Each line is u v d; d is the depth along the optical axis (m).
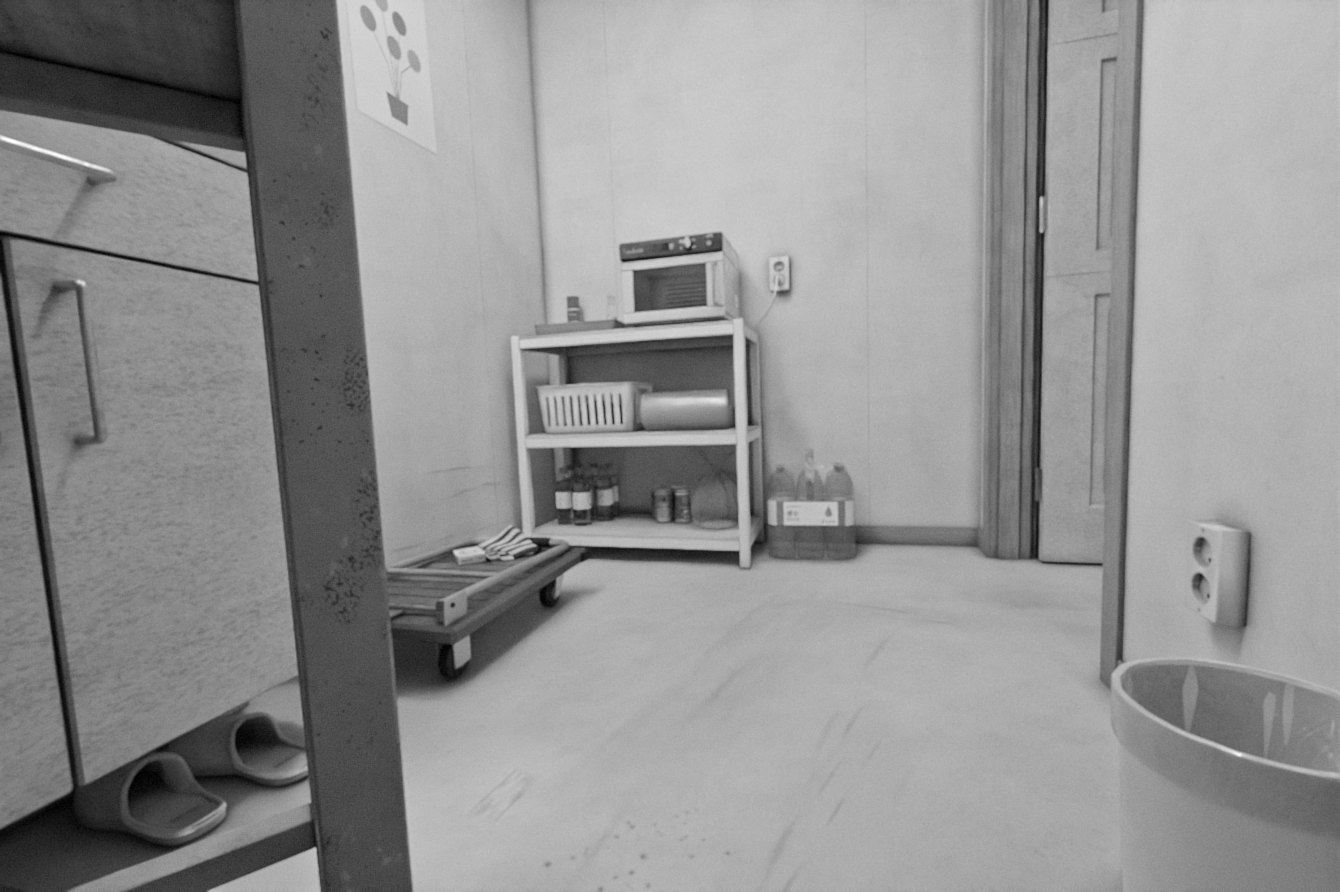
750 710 0.996
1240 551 0.682
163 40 0.428
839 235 2.011
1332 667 0.568
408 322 1.585
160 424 0.684
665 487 2.170
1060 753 0.846
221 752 0.867
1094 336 1.670
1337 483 0.560
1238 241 0.693
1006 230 1.732
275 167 0.235
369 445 0.260
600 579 1.781
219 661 0.746
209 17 0.405
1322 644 0.580
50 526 0.588
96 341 0.626
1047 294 1.689
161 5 0.392
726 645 1.264
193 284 0.722
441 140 1.728
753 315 2.118
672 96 2.120
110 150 0.641
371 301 1.459
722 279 1.787
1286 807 0.428
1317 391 0.582
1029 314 1.748
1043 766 0.818
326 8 0.242
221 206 0.756
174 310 0.700
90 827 0.764
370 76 1.464
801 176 2.026
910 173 1.932
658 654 1.232
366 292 1.444
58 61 0.447
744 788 0.796
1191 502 0.792
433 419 1.678
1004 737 0.890
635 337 1.852
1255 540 0.671
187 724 0.708
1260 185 0.656
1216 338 0.735
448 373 1.745
